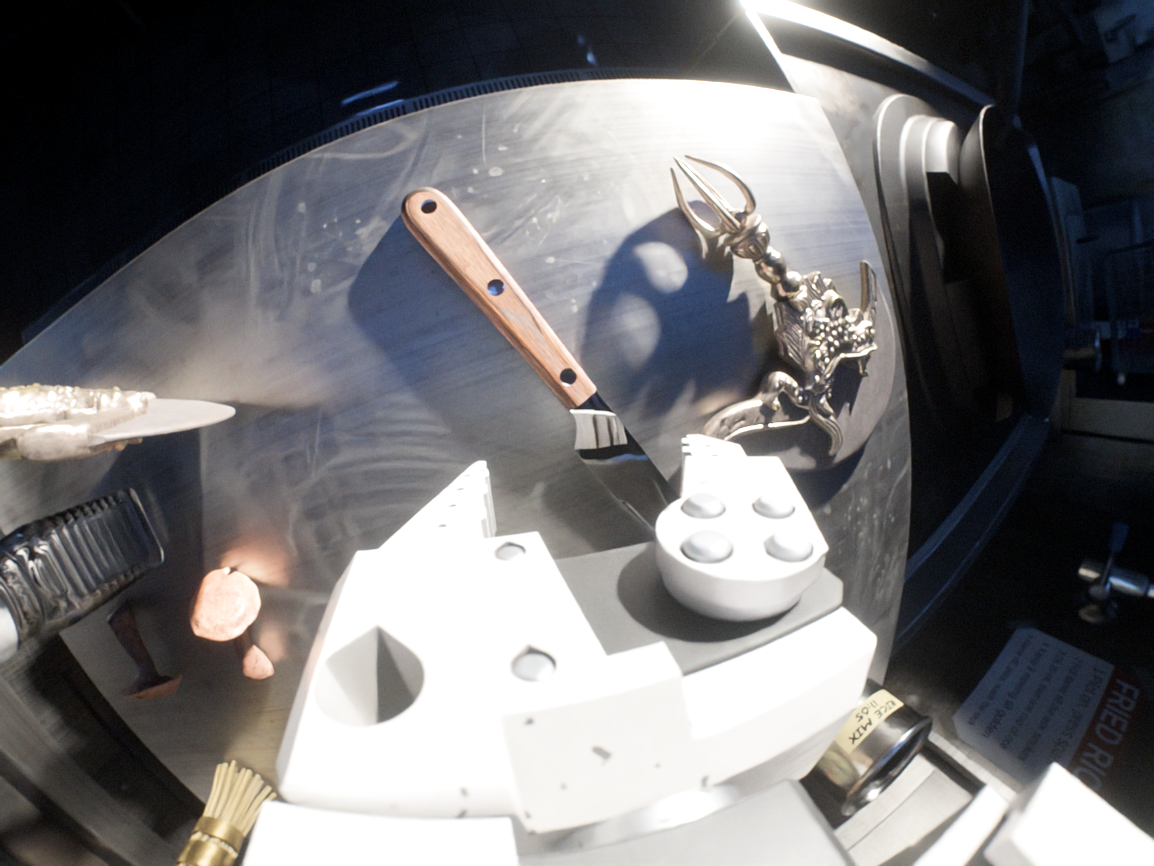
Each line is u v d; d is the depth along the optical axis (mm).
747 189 138
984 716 195
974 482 345
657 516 166
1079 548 258
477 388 150
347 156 124
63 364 94
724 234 156
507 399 153
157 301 109
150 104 535
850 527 207
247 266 120
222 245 115
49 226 492
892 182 241
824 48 220
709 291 165
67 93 418
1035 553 309
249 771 136
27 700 85
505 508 157
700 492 54
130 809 108
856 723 198
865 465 203
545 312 152
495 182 140
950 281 239
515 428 155
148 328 109
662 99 149
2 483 84
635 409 164
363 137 124
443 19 738
